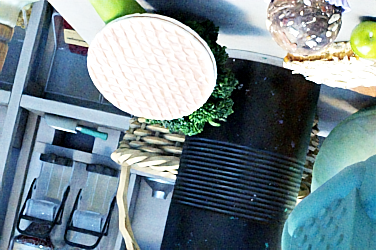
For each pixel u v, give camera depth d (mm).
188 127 575
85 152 2916
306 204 200
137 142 836
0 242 3033
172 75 532
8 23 336
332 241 181
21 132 3041
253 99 662
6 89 3142
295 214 202
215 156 664
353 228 180
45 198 3066
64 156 2920
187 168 681
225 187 658
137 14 512
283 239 206
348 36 542
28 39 2825
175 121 582
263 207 660
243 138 660
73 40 2850
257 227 658
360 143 725
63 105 2794
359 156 718
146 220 3033
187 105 547
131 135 858
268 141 661
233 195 656
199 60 521
